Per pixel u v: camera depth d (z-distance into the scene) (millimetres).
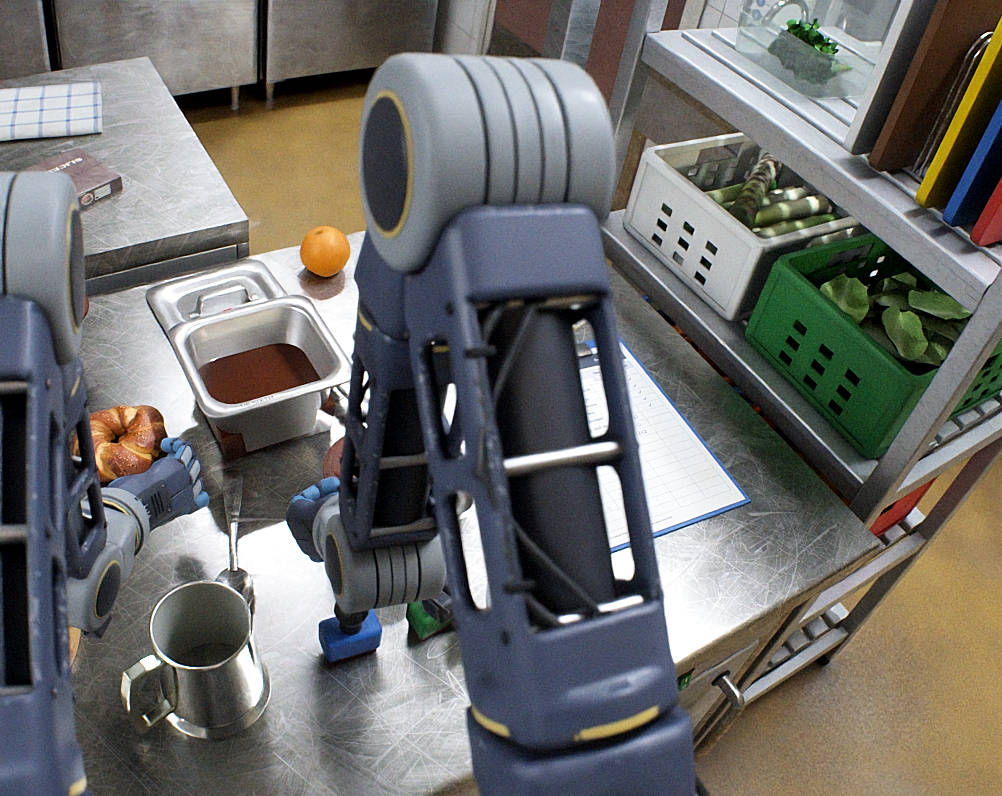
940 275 959
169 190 1257
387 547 595
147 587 855
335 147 3133
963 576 2156
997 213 907
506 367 362
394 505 563
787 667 1719
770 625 1098
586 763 346
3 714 312
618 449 383
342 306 1208
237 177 2905
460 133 351
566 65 395
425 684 834
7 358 361
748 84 1173
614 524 1006
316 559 815
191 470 819
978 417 1285
